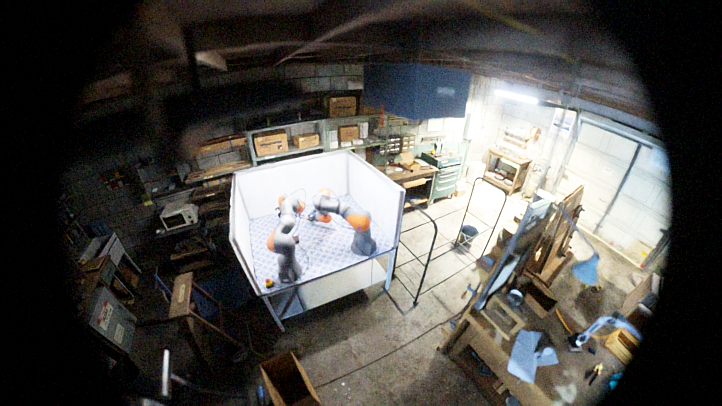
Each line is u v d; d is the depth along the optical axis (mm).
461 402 1514
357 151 3445
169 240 2650
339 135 3074
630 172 2474
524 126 4298
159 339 1805
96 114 1475
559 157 3741
